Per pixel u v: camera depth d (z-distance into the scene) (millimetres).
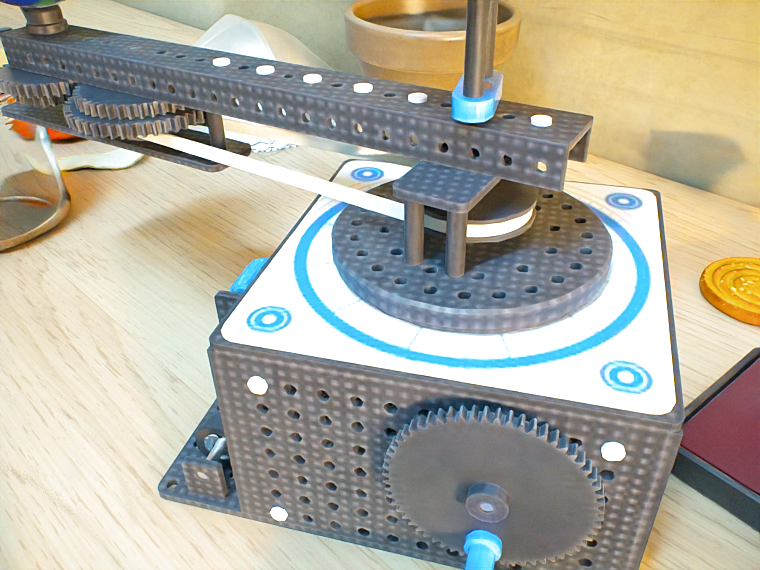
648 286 217
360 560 230
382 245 221
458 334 198
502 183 223
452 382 183
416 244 207
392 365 188
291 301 213
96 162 485
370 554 232
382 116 210
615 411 173
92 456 269
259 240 402
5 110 314
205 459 241
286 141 269
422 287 202
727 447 251
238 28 523
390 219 235
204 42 527
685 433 257
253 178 470
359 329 201
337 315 207
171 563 230
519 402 179
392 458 194
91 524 243
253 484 231
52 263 385
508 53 429
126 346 324
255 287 220
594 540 204
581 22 462
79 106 263
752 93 404
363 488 216
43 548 235
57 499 252
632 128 468
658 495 184
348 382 192
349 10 444
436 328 200
